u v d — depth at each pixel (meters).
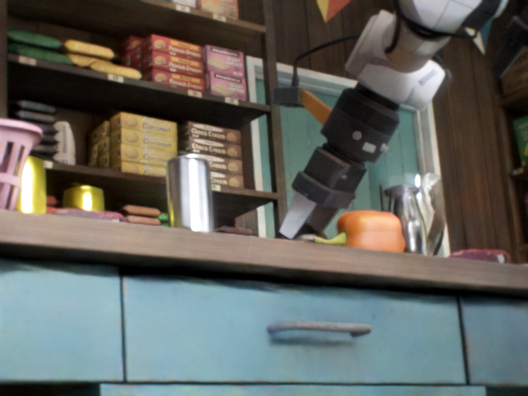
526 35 1.509
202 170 1.335
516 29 1.516
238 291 1.134
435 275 1.261
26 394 1.221
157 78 3.216
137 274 1.065
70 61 3.048
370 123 1.364
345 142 1.372
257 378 1.120
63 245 0.978
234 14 3.469
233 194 3.258
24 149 1.069
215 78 3.358
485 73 4.601
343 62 4.092
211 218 1.329
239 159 3.329
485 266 1.319
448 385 1.298
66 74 3.027
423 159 4.291
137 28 3.408
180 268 1.097
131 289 1.057
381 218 1.304
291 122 3.954
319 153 1.388
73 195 1.347
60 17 3.296
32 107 2.941
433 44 1.194
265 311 1.149
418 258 1.252
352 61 1.352
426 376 1.267
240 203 3.364
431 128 4.296
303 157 3.945
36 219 0.969
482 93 4.553
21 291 0.984
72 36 3.383
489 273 1.320
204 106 3.346
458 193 4.294
